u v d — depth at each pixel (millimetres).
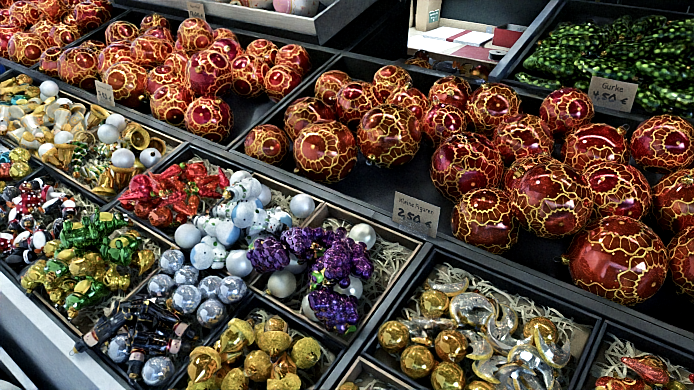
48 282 510
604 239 406
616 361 383
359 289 451
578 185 414
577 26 668
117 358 444
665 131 463
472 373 397
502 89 586
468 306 421
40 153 706
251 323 428
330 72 698
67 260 521
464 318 419
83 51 875
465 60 2177
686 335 377
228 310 488
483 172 506
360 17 890
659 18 663
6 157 711
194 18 819
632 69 567
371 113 585
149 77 777
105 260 523
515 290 441
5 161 710
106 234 549
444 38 2430
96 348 465
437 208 468
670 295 441
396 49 996
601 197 451
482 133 603
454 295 443
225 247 532
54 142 722
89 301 499
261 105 780
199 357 401
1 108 777
